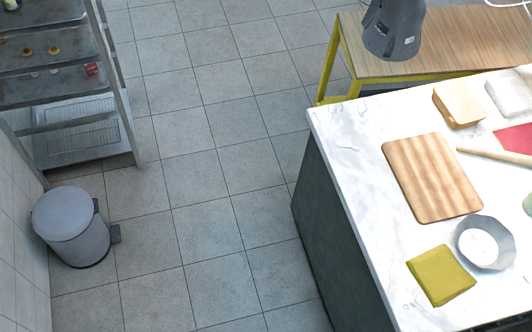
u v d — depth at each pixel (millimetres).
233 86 2718
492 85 1663
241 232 2253
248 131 2558
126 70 2761
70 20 1584
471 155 1508
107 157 2451
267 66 2804
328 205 1643
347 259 1569
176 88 2700
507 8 2058
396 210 1401
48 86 1916
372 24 1869
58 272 2131
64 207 1872
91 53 1772
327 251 1772
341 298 1727
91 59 1759
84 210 1881
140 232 2241
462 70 1866
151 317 2039
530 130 1561
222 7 3058
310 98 2687
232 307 2070
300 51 2874
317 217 1804
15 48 1776
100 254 2113
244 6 3068
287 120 2603
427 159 1480
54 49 1757
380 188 1438
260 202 2338
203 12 3029
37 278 1955
